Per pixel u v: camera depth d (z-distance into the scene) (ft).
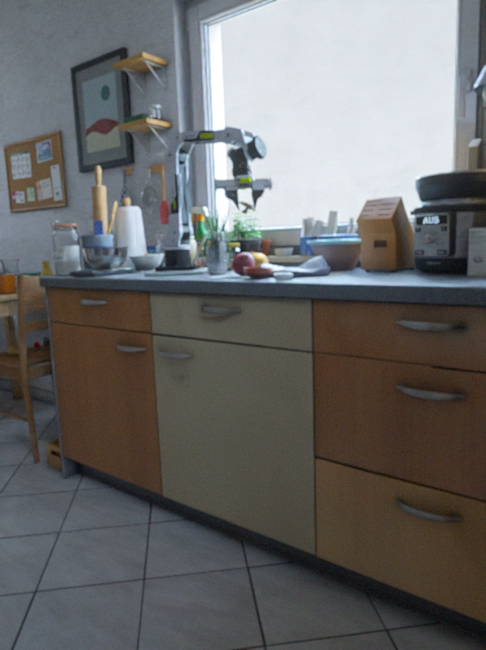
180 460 5.573
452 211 4.418
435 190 4.511
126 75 7.835
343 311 4.106
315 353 4.320
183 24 7.323
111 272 6.264
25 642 4.179
